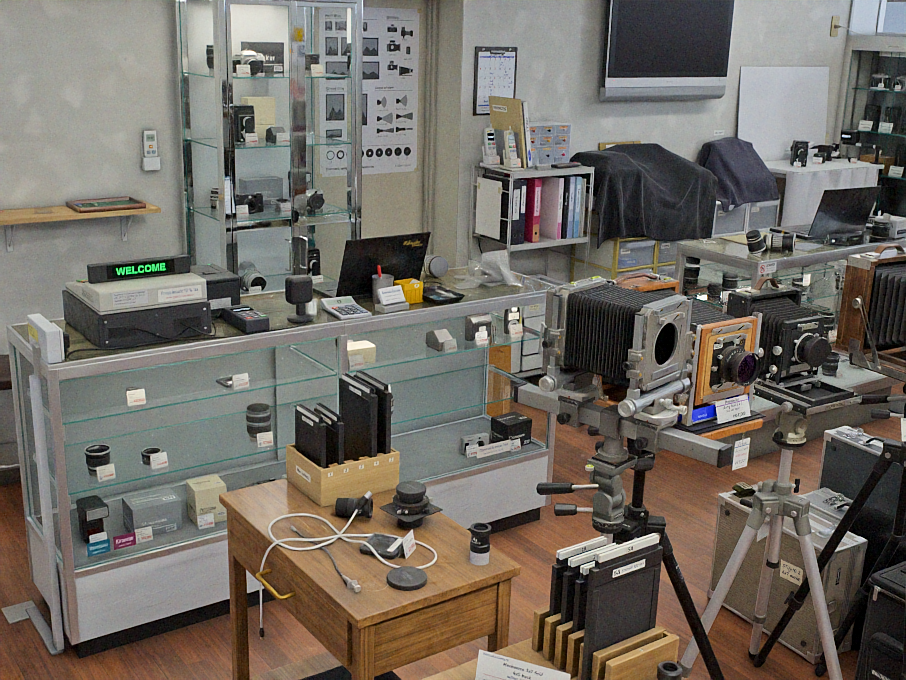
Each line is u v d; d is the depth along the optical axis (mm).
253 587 3409
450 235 5292
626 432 2136
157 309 3050
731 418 2292
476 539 2109
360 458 2405
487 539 2114
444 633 2079
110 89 4124
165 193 4355
